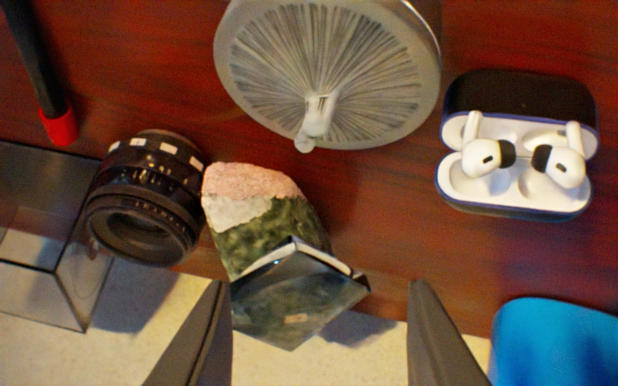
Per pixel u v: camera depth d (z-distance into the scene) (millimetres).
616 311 435
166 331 503
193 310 103
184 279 527
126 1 309
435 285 452
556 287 426
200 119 365
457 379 87
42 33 336
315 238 370
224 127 367
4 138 417
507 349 423
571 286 422
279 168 385
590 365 412
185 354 93
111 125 385
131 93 360
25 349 485
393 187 378
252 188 344
